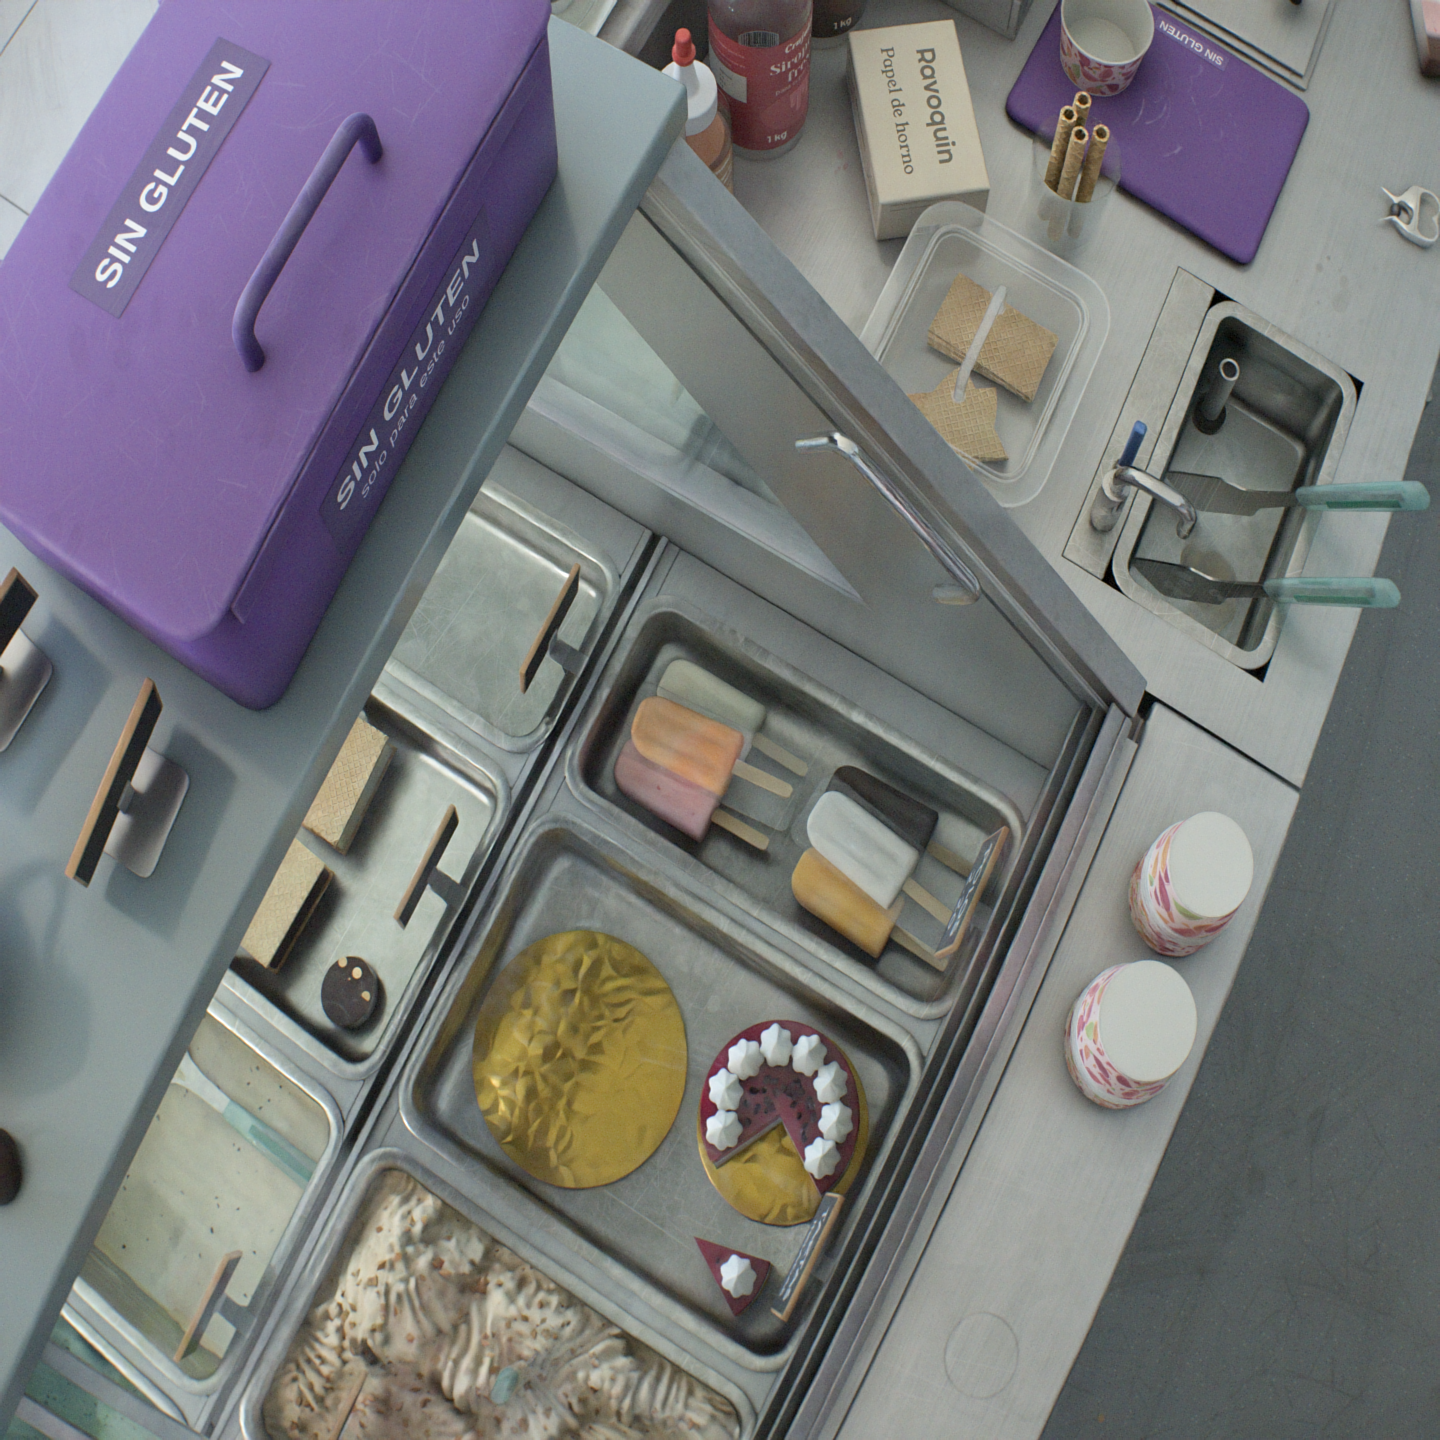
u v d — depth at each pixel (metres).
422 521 0.808
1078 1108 1.062
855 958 1.279
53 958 0.737
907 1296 1.024
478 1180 1.191
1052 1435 1.805
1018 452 1.231
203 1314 1.101
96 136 0.741
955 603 1.010
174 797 0.761
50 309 0.711
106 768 0.768
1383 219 1.289
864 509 1.097
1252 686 1.170
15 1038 0.724
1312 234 1.292
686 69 1.120
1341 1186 1.890
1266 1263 1.863
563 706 1.318
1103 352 1.258
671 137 0.898
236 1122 1.323
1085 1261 1.028
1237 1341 1.833
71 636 0.790
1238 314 1.267
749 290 0.954
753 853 1.316
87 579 0.715
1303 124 1.314
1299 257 1.285
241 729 0.774
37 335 0.707
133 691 0.781
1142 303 1.271
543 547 1.404
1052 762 1.260
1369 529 1.208
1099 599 1.193
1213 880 1.014
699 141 1.195
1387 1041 1.948
